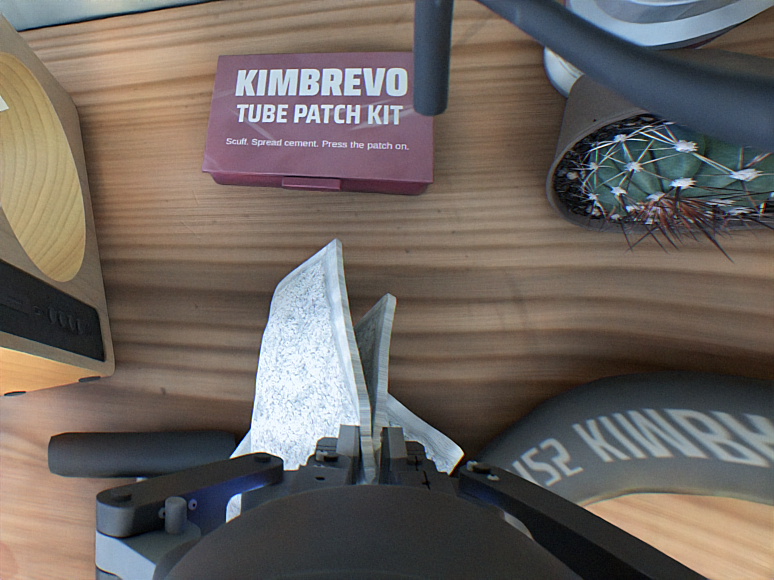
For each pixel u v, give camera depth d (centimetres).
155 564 12.4
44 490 32.3
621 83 5.3
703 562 22.7
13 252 25.2
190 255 34.1
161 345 32.9
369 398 22.6
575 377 25.0
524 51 31.2
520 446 23.0
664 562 11.5
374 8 35.5
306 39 36.4
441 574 5.8
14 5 43.7
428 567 6.0
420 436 25.4
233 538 8.2
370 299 30.0
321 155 30.9
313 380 24.6
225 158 32.7
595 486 22.0
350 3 36.2
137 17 41.6
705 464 21.5
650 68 5.2
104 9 42.8
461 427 26.2
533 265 27.5
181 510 13.9
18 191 37.7
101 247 36.3
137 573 12.8
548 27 5.6
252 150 32.4
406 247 30.2
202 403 31.1
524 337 26.5
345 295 25.3
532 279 27.3
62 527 31.2
